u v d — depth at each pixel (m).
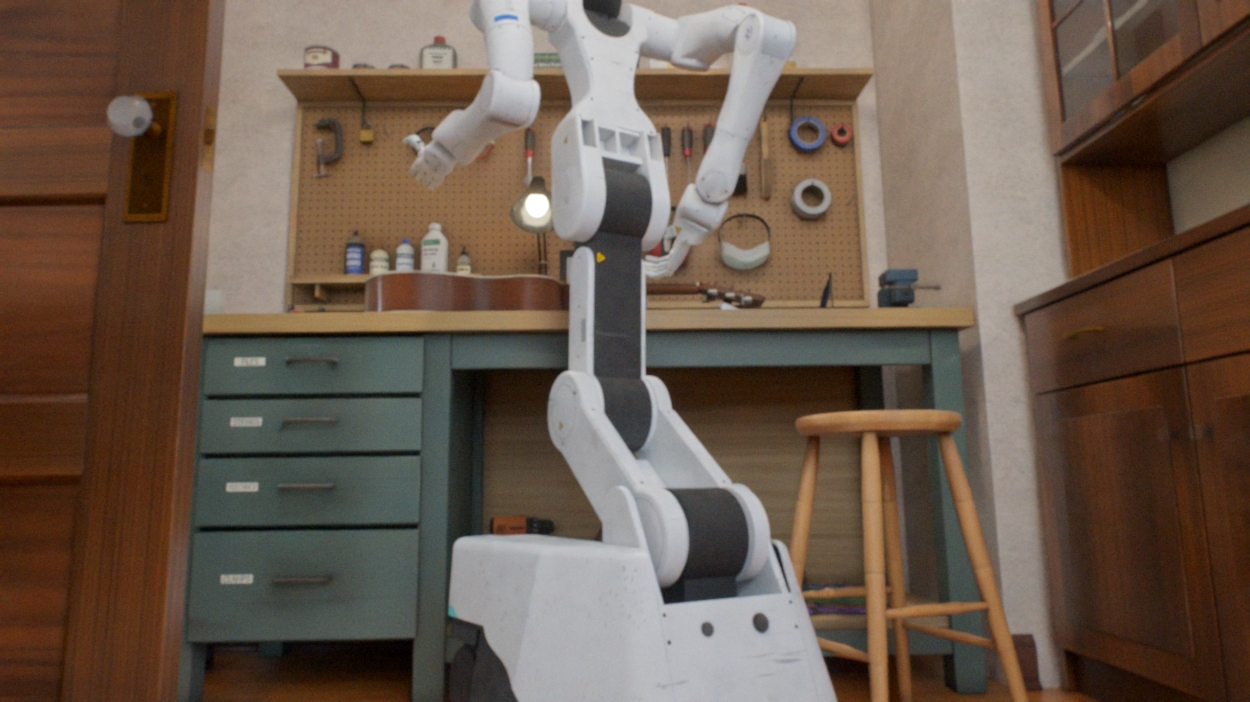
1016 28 2.151
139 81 1.064
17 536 0.988
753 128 1.703
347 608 1.829
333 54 2.621
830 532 2.463
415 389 1.910
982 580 1.476
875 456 1.461
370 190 2.626
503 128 1.584
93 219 1.050
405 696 1.882
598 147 1.610
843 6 2.808
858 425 1.473
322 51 2.599
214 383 1.904
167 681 0.958
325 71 2.499
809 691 1.246
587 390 1.526
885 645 1.359
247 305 2.604
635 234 1.642
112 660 0.949
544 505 2.460
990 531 1.976
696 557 1.254
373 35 2.760
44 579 0.979
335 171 2.634
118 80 1.066
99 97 1.077
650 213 1.632
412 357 1.922
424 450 1.901
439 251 2.526
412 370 1.917
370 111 2.669
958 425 1.523
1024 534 1.942
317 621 1.824
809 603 2.051
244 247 2.634
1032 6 2.162
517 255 2.601
